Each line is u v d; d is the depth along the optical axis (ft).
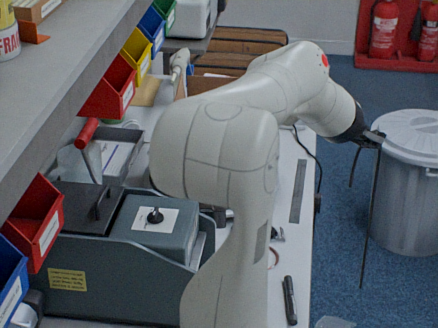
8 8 3.486
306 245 5.559
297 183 6.318
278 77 2.589
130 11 4.563
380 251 10.342
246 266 2.154
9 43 3.535
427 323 9.093
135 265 4.480
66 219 4.552
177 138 1.986
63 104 3.425
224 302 2.226
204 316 2.283
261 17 16.530
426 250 10.186
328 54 16.688
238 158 1.940
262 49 12.122
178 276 4.479
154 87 7.921
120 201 4.972
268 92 2.497
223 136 1.959
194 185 2.005
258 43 12.091
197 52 8.294
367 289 9.630
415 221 9.898
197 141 1.970
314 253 10.278
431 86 15.241
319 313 9.216
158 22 6.750
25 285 3.737
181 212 4.734
